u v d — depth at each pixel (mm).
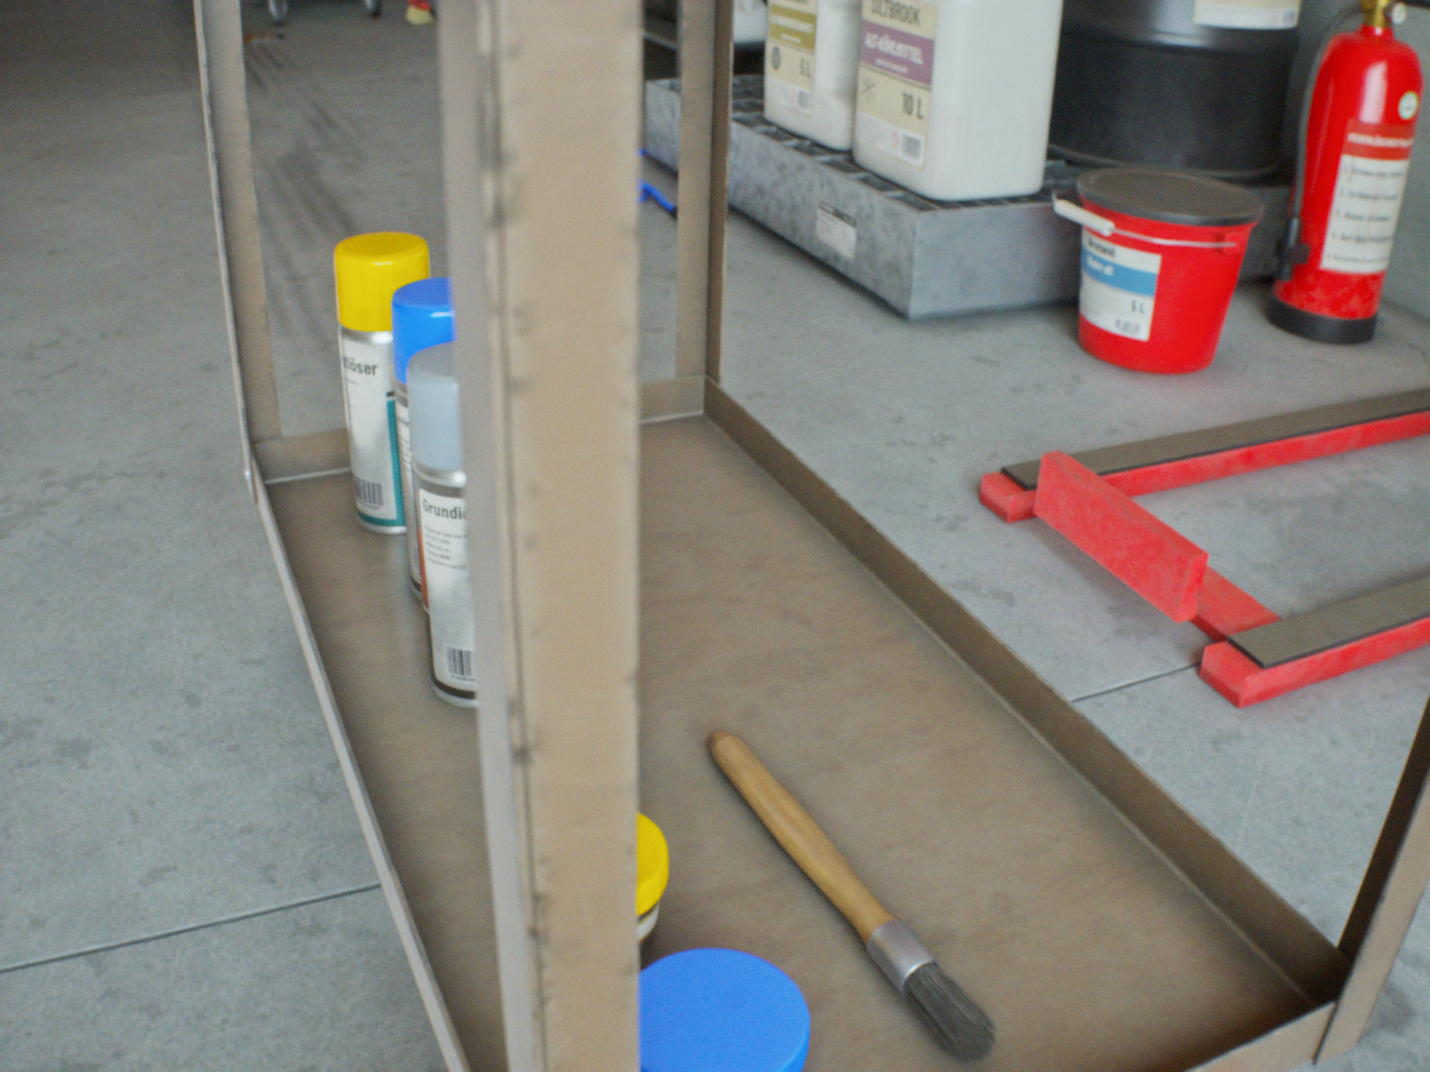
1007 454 1418
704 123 1045
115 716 979
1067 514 1193
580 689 302
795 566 941
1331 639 1054
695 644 854
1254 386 1613
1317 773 961
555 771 310
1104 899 662
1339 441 1441
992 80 1657
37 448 1371
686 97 1029
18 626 1078
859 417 1487
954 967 622
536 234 251
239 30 873
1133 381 1609
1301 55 1991
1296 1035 551
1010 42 1642
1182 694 1047
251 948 787
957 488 1346
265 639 1078
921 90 1678
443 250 1970
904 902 660
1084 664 1081
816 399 1526
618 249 259
